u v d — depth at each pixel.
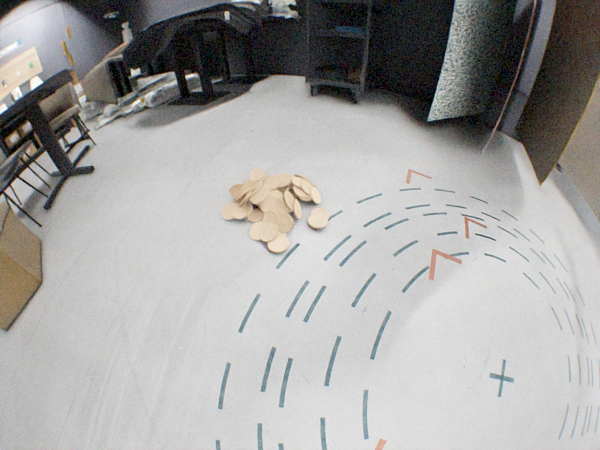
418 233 0.700
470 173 0.957
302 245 0.683
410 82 1.743
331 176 0.910
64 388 0.295
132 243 0.693
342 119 1.324
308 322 0.524
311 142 1.109
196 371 0.430
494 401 0.303
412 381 0.400
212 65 2.628
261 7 1.219
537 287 0.495
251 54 1.963
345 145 1.088
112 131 1.634
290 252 0.667
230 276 0.614
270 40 2.042
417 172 0.937
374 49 1.669
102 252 0.661
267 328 0.514
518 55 0.895
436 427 0.306
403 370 0.422
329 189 0.855
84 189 0.973
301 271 0.623
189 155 1.083
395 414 0.351
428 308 0.523
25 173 1.529
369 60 1.783
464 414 0.308
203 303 0.555
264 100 1.631
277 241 0.674
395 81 1.818
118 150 1.271
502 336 0.422
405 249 0.660
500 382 0.333
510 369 0.347
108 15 1.663
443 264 0.613
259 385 0.418
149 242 0.696
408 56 1.556
